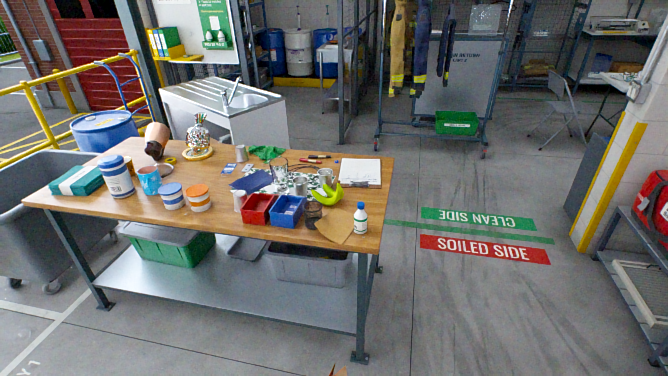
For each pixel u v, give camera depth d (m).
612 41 5.469
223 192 1.756
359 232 1.440
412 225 2.851
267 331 2.055
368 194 1.701
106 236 2.848
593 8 5.305
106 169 1.638
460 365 1.847
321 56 4.646
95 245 2.757
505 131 4.377
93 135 2.864
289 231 1.479
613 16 5.135
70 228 2.336
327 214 1.545
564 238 2.664
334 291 1.988
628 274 2.189
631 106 2.084
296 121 4.875
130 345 2.004
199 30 3.832
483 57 3.915
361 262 1.485
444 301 2.200
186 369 1.873
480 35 3.948
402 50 3.355
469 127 3.750
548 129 4.389
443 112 4.006
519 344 1.938
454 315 2.110
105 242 2.785
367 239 1.421
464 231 2.767
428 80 4.183
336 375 1.405
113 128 2.921
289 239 1.455
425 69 3.402
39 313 2.214
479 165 3.662
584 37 5.178
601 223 2.367
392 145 4.132
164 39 3.694
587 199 2.474
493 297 2.215
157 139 2.019
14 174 2.423
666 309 1.965
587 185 2.631
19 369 1.901
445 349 1.926
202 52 3.962
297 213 1.513
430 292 2.263
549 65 5.555
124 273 2.157
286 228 1.497
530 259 2.486
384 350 1.931
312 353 1.929
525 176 3.448
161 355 1.946
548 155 3.805
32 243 2.092
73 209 1.686
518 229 2.769
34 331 2.102
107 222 2.648
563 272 2.375
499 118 4.746
